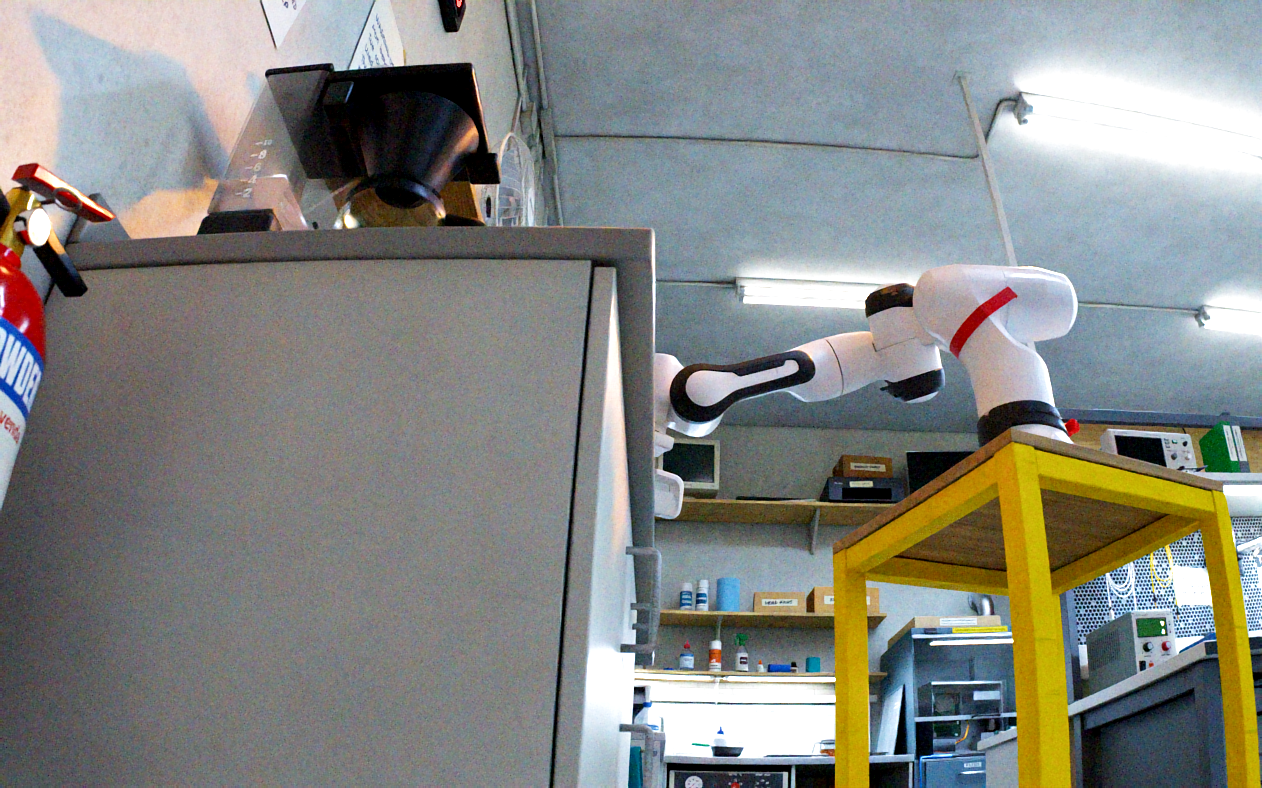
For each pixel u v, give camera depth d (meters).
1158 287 3.856
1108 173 3.221
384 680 0.510
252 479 0.573
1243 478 1.900
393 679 0.510
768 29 2.804
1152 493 0.908
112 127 0.732
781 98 3.089
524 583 0.538
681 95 3.112
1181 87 2.734
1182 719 1.458
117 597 0.533
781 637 4.807
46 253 0.542
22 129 0.592
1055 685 0.751
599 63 2.990
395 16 1.567
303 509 0.562
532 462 0.575
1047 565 0.807
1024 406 1.088
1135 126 2.870
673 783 3.863
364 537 0.553
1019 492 0.835
